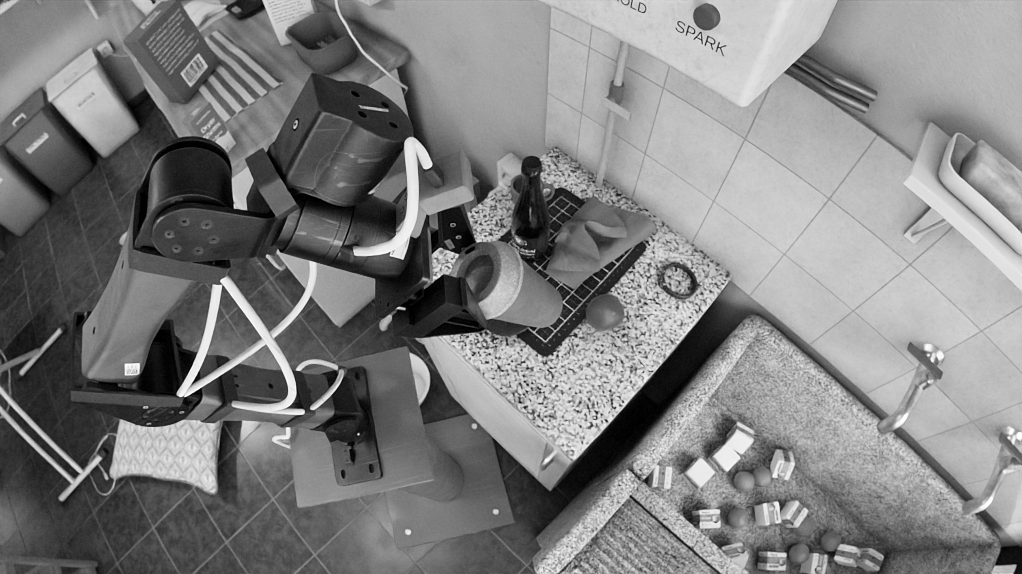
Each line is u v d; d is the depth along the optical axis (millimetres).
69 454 1476
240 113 1056
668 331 797
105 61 2116
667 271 851
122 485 1442
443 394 1653
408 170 273
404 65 1226
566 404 741
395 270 351
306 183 268
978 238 333
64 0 1660
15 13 1461
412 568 1385
